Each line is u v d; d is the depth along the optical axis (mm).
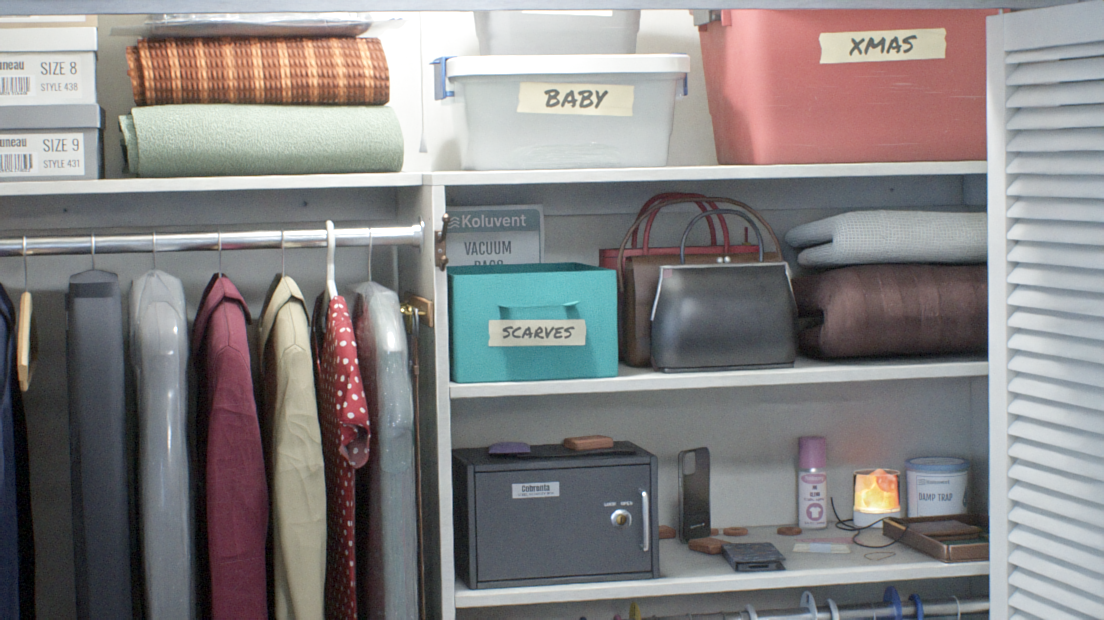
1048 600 3058
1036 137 3035
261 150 3317
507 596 3335
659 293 3418
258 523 3119
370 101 3388
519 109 3361
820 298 3483
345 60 3350
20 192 3249
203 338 3267
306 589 3121
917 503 3838
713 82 3640
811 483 3823
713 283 3416
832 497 3916
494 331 3325
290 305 3232
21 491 3543
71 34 3251
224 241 3328
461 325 3314
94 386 3062
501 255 3683
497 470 3356
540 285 3335
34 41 3241
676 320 3395
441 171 3672
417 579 3411
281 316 3218
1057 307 2971
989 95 3139
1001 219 3118
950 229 3492
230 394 3109
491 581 3368
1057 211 2968
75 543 3053
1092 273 2904
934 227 3490
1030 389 3059
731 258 3531
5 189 3244
